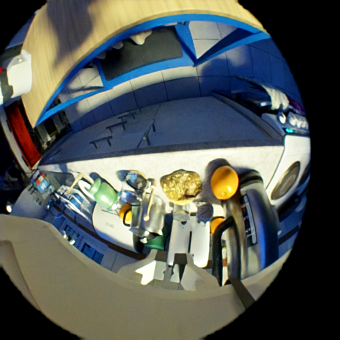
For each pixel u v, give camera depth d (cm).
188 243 26.7
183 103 64.7
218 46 17.1
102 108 121.8
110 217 49.1
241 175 18.3
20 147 68.7
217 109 41.2
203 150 20.0
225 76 58.5
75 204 52.9
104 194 33.8
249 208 12.6
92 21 7.2
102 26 8.1
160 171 26.9
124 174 32.4
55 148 130.3
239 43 7.9
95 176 39.6
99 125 99.2
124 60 62.1
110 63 65.4
